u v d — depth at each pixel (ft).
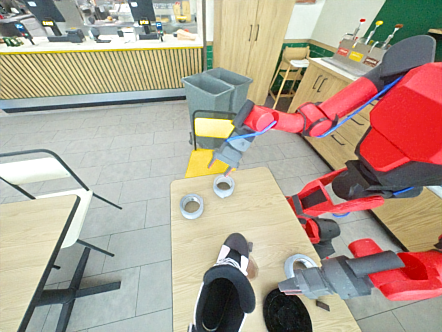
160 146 6.834
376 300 3.498
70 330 3.137
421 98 1.150
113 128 7.670
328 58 5.909
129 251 4.092
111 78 7.955
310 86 6.181
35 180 3.112
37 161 2.855
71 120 8.089
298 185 5.547
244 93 4.841
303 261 1.845
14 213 2.258
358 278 1.159
